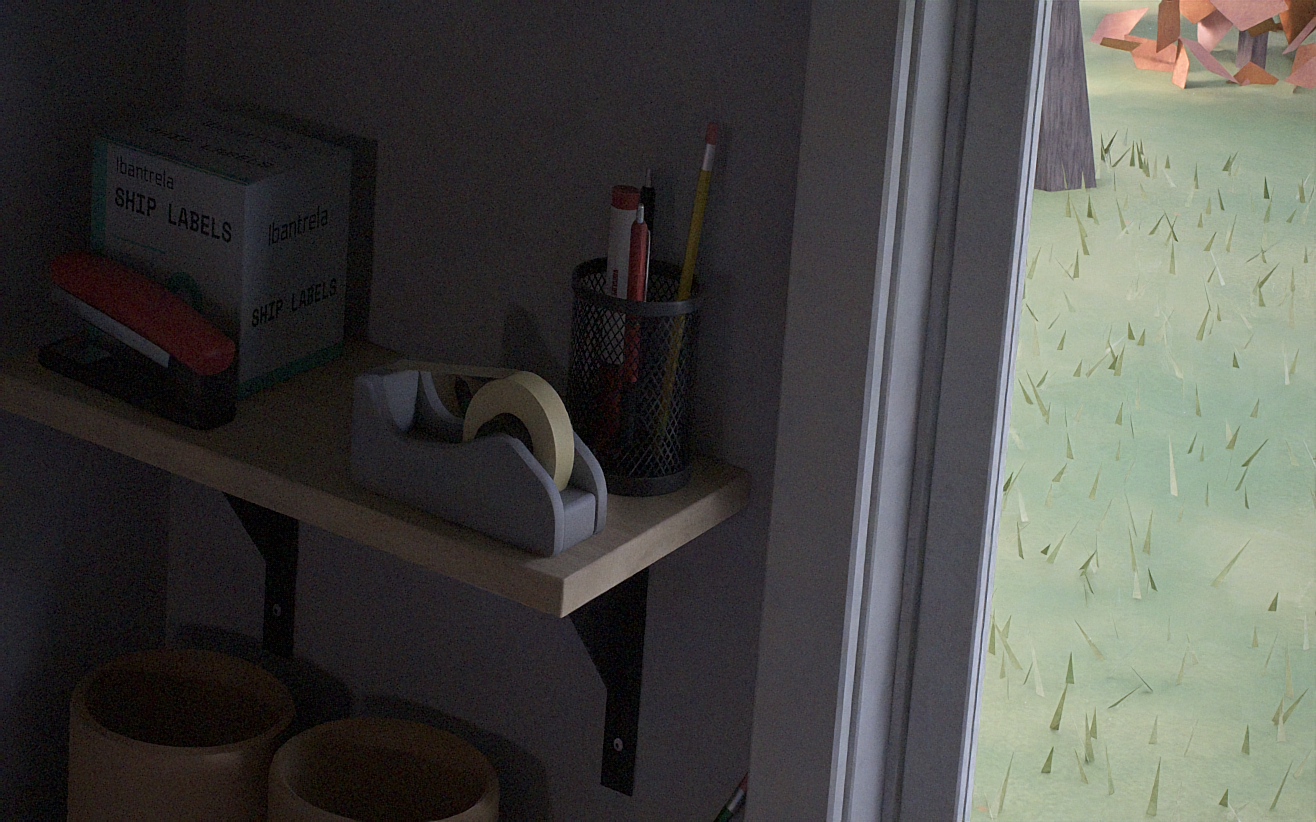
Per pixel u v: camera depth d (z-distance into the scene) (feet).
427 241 6.860
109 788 6.781
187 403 6.423
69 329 6.941
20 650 6.996
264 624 7.266
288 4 6.946
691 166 6.482
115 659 7.092
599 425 6.312
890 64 6.140
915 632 6.602
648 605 6.723
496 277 6.782
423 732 6.949
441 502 6.113
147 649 7.400
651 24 6.473
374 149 6.892
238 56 7.043
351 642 7.163
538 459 6.052
